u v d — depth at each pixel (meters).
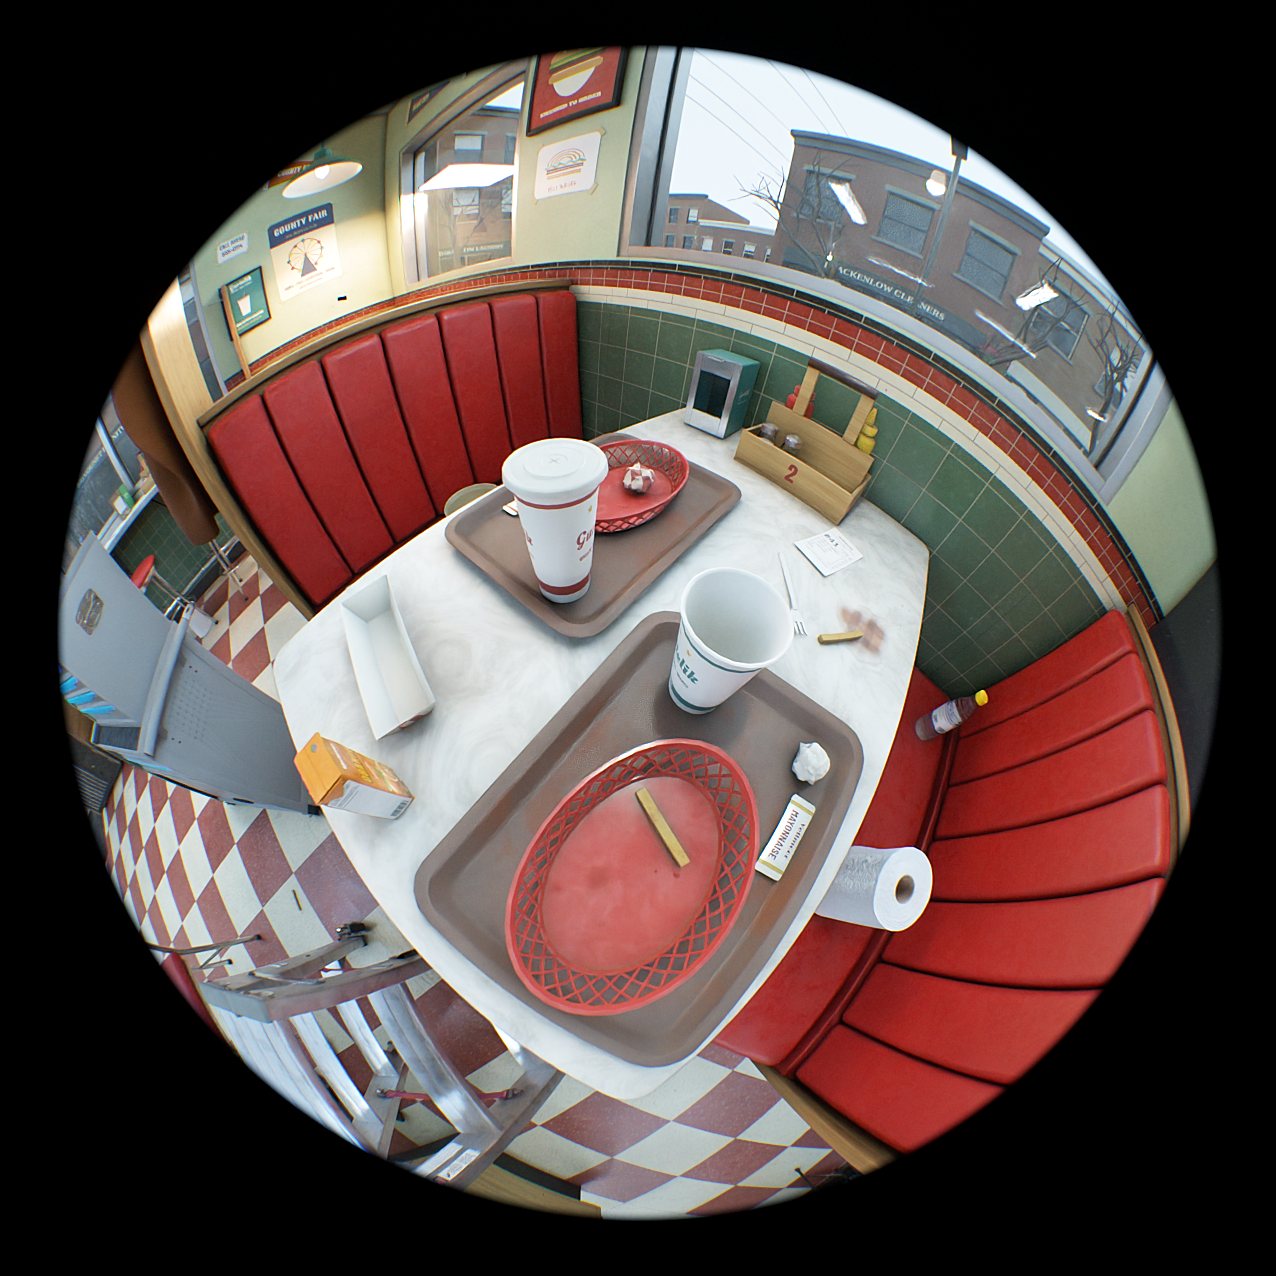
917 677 0.761
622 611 0.383
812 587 0.466
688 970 0.180
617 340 0.772
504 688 0.340
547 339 0.745
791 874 0.256
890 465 0.564
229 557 1.209
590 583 0.420
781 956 0.215
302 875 0.608
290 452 0.411
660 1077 0.135
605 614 0.378
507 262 0.708
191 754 0.289
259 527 0.423
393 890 0.211
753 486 0.592
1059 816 0.224
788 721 0.349
